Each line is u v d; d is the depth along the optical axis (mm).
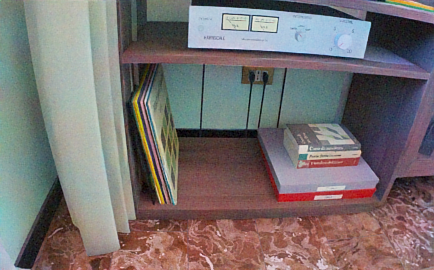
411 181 1114
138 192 849
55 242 776
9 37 613
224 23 616
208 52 648
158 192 821
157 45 680
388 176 859
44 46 448
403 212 959
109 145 635
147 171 800
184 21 1024
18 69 668
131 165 747
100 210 640
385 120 882
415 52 732
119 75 613
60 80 483
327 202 886
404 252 808
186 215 894
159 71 892
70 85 493
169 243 820
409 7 610
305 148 875
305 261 788
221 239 846
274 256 801
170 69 1108
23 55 687
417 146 858
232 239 848
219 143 1136
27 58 709
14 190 656
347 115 1127
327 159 905
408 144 787
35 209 761
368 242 846
